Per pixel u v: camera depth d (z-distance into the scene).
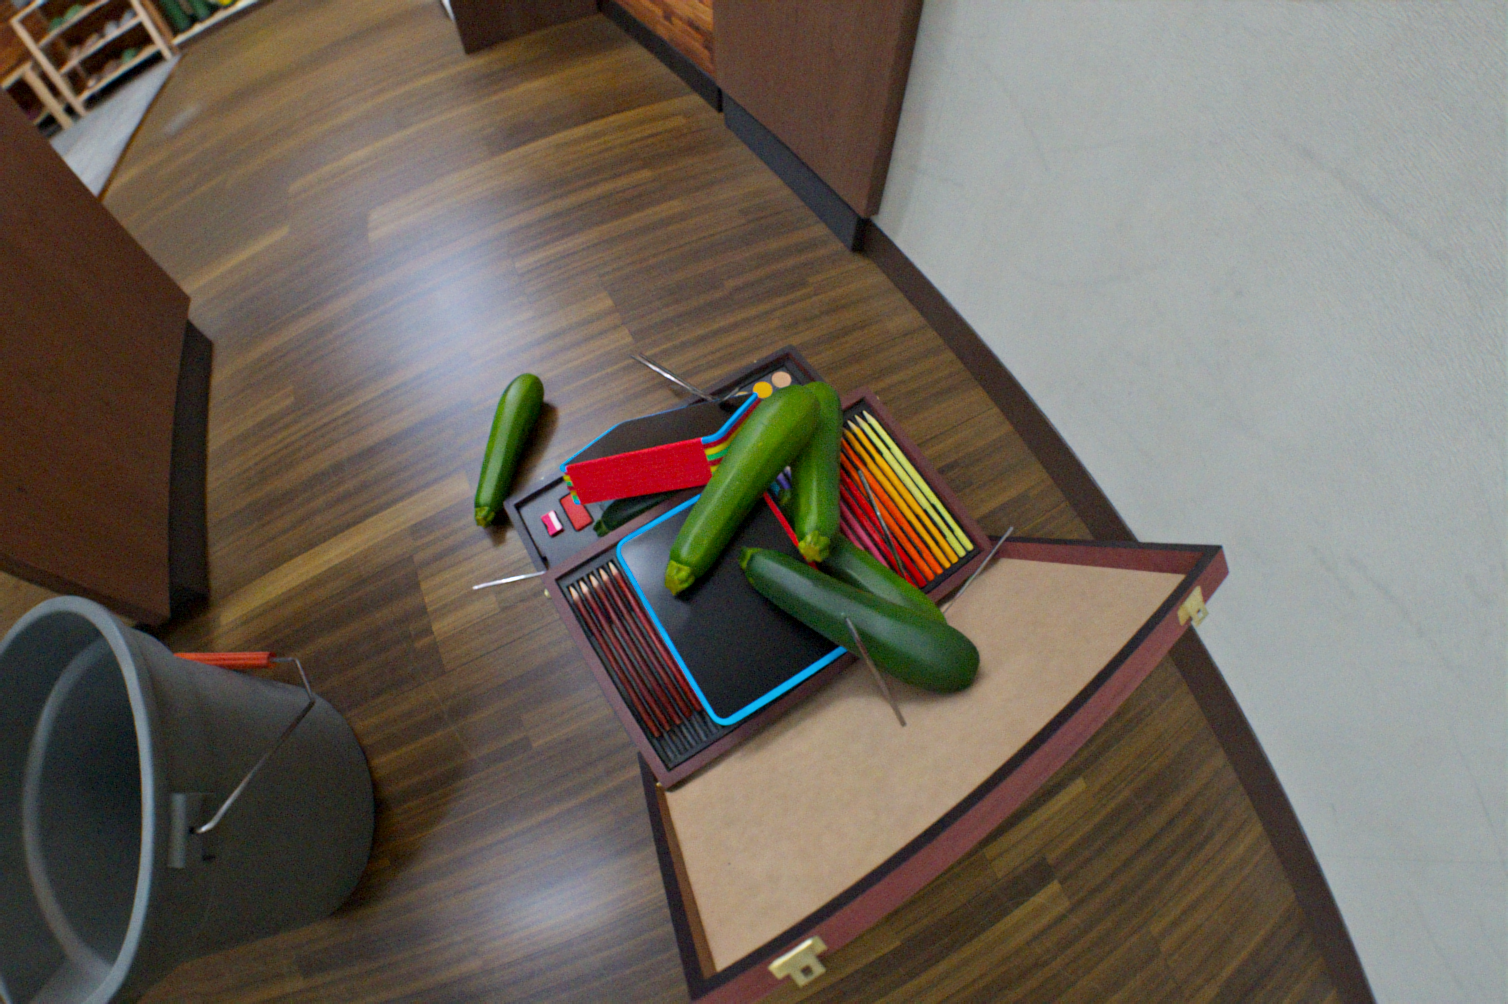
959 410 0.691
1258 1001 0.380
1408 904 0.284
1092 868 0.469
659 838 0.352
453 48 1.208
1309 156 0.239
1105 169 0.397
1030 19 0.372
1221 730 0.505
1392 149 0.187
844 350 0.728
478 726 0.536
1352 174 0.218
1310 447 0.328
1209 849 0.464
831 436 0.489
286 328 0.771
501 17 1.137
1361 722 0.332
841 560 0.457
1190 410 0.430
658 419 0.584
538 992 0.427
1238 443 0.393
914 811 0.286
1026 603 0.423
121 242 0.541
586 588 0.493
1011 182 0.501
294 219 0.901
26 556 0.312
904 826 0.279
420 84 1.118
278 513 0.633
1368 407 0.272
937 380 0.710
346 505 0.638
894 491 0.537
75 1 1.250
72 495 0.390
